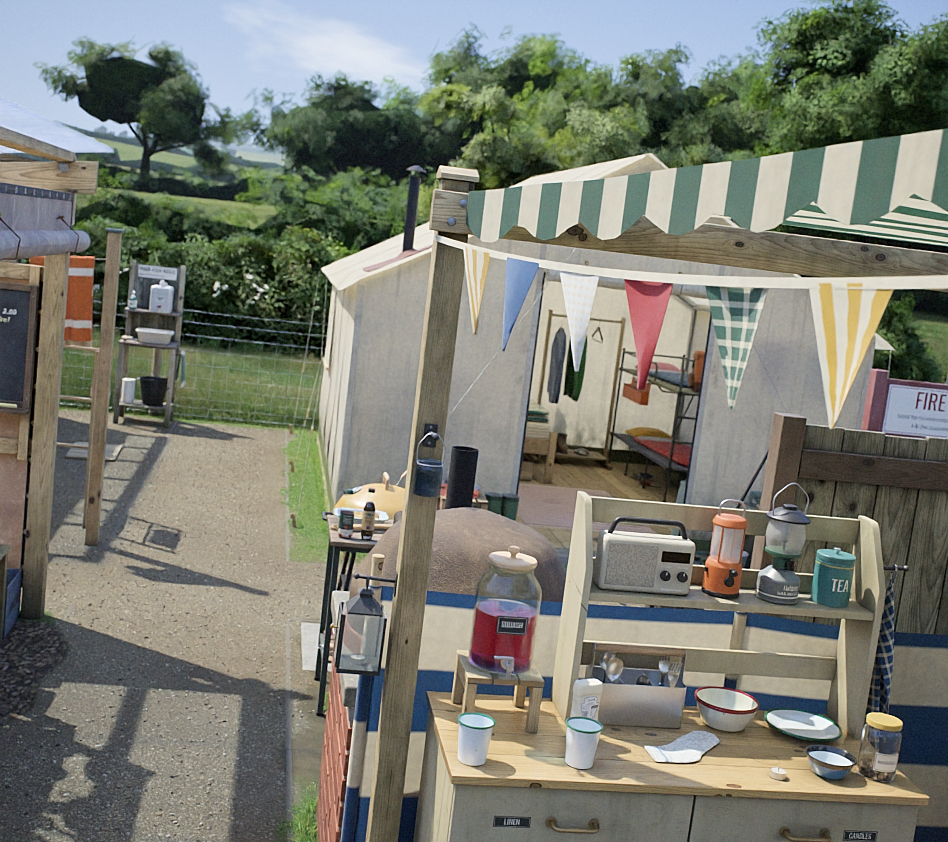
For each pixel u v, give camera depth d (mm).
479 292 2593
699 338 12061
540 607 3192
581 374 11639
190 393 12406
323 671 4992
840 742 3087
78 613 5925
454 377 8111
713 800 2744
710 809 2746
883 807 2811
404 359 8044
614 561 2979
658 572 3002
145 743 4567
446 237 2851
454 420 8165
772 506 3342
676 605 2994
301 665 5577
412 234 8507
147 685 5128
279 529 8033
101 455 7058
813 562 3409
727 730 3060
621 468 12004
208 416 12114
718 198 1999
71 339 6941
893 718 2900
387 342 8012
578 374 11637
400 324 8003
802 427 3320
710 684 3271
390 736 3021
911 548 3446
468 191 2842
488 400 8182
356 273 8595
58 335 5585
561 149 22060
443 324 2882
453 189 2837
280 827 4044
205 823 4018
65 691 4964
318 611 6398
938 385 6444
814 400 8515
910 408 6440
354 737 3129
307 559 7382
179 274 11521
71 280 6889
